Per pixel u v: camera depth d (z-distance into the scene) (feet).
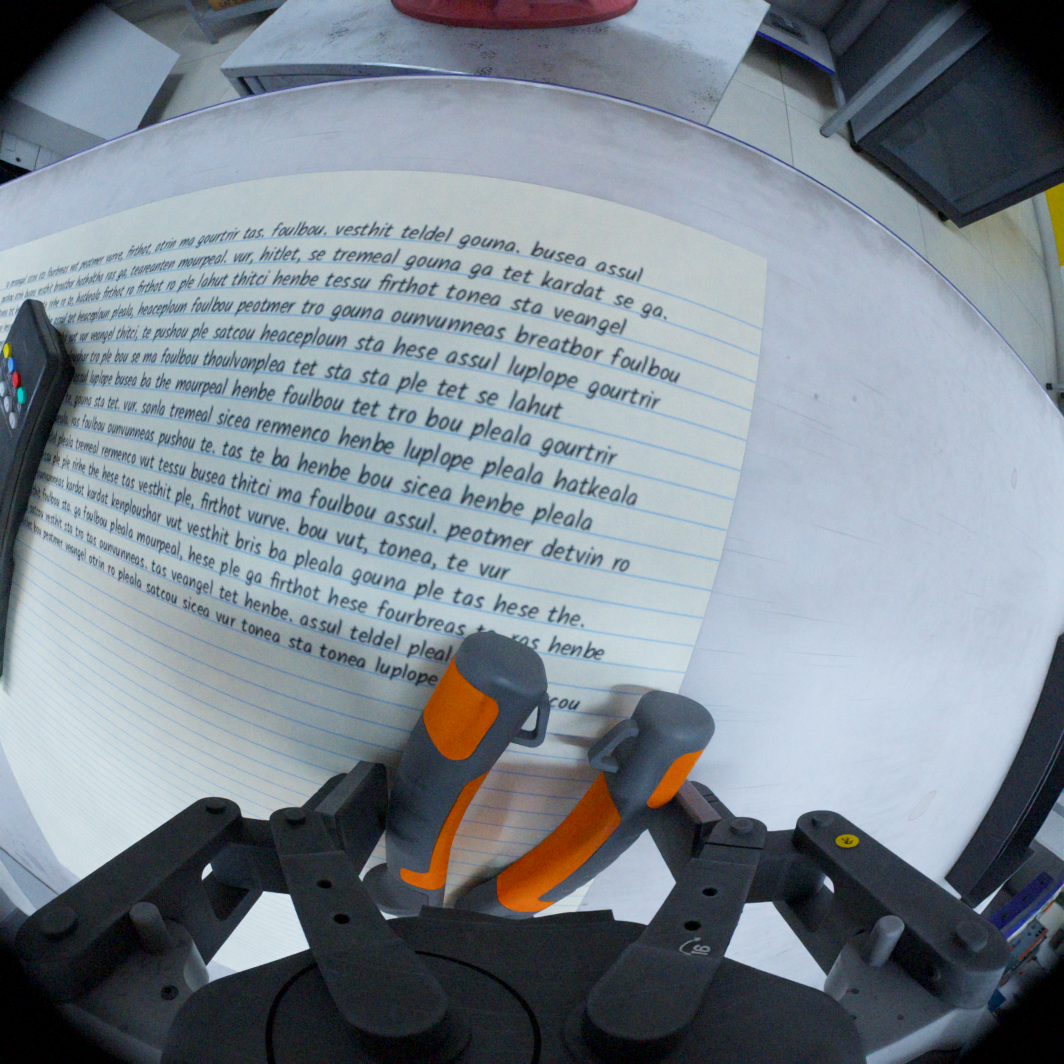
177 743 0.366
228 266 0.303
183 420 0.321
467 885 0.409
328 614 0.354
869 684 0.406
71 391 0.299
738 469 0.356
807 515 0.370
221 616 0.349
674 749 0.280
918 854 0.516
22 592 0.324
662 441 0.350
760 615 0.380
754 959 0.515
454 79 0.286
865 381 0.355
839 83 1.928
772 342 0.346
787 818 0.429
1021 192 1.391
